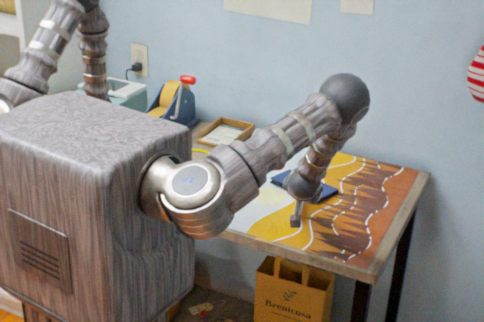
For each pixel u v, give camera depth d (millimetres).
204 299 2471
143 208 1061
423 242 2093
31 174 1054
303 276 2112
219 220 1026
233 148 1050
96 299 1074
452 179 1967
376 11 1878
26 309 1271
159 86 2337
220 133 2149
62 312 1149
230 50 2147
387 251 1573
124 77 2394
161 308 1189
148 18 2247
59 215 1050
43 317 1224
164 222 1138
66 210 1034
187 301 2458
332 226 1667
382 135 2016
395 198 1811
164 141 1076
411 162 2006
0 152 1084
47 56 1282
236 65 2158
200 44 2191
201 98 2273
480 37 1775
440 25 1811
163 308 1194
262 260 2427
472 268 2049
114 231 1027
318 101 1109
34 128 1098
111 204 1003
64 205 1032
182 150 1125
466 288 2085
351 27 1930
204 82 2242
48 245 1095
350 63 1974
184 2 2157
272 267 2288
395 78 1928
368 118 2016
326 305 2161
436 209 2028
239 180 1017
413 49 1871
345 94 1110
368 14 1892
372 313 2291
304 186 1372
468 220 1994
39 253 1120
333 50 1983
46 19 1297
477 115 1859
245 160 1034
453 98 1872
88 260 1048
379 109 1988
